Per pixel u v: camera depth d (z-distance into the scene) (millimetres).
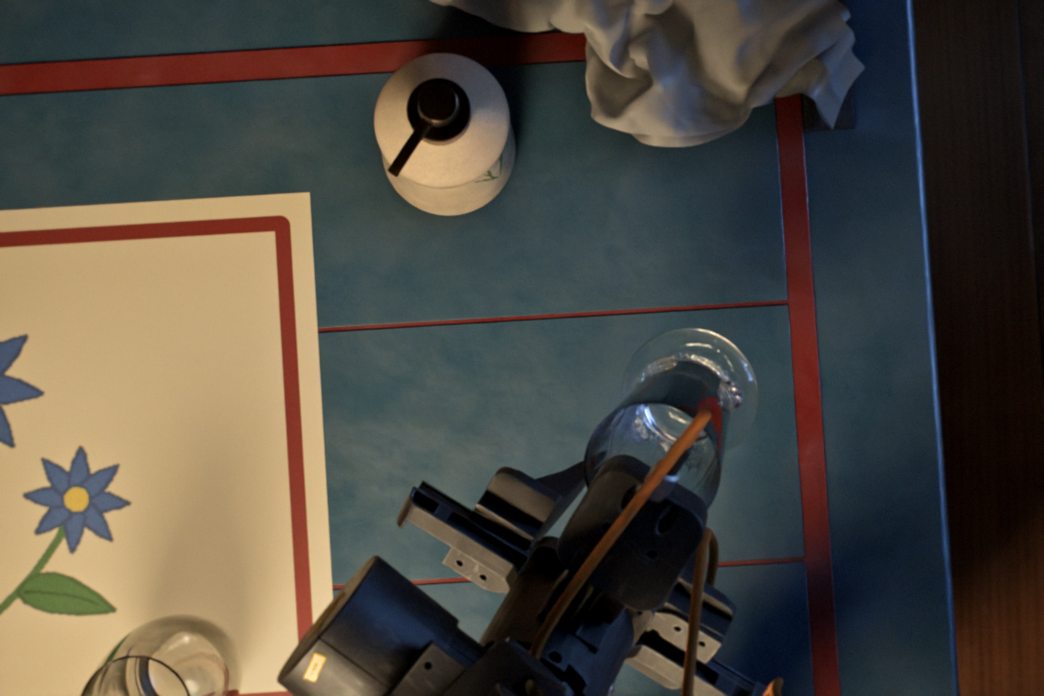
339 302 1044
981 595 1588
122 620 1038
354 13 1052
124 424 1042
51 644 1038
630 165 1047
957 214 1599
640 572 716
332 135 1047
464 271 1045
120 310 1044
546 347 1043
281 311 1044
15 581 1039
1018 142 1601
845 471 1043
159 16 1052
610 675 756
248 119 1048
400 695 681
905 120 1050
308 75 1050
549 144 1047
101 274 1044
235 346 1043
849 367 1045
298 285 1044
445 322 1045
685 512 709
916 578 1041
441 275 1045
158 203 1046
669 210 1046
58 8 1052
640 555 715
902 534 1042
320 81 1048
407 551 1040
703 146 1047
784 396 1042
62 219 1046
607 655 754
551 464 1041
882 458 1043
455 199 1002
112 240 1045
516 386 1043
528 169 1047
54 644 1038
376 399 1042
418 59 925
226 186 1046
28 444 1041
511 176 1046
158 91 1048
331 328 1045
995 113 1602
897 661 1039
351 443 1042
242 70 1050
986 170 1600
